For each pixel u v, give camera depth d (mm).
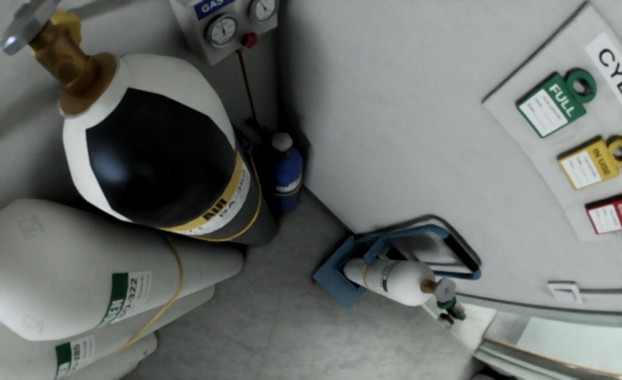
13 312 132
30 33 71
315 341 1358
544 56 161
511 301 553
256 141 969
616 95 102
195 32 308
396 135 518
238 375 1269
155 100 196
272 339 1348
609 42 79
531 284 432
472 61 258
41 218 203
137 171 202
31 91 190
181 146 224
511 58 207
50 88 218
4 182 213
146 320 621
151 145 201
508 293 545
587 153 168
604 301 221
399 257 906
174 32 339
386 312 1422
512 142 289
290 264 1473
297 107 787
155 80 199
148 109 192
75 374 541
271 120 926
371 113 529
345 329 1386
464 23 224
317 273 1349
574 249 269
